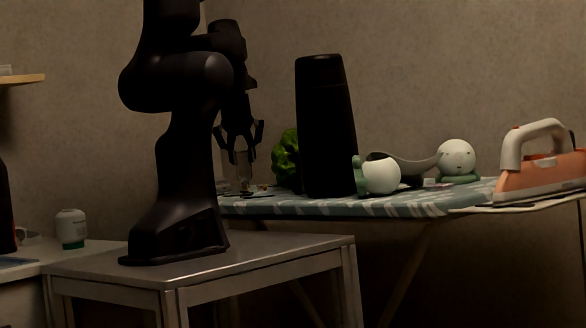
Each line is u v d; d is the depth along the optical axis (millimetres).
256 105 2745
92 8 2603
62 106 2532
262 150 2750
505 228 2183
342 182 2036
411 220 1822
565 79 2029
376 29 2388
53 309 1931
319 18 2525
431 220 1791
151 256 1809
